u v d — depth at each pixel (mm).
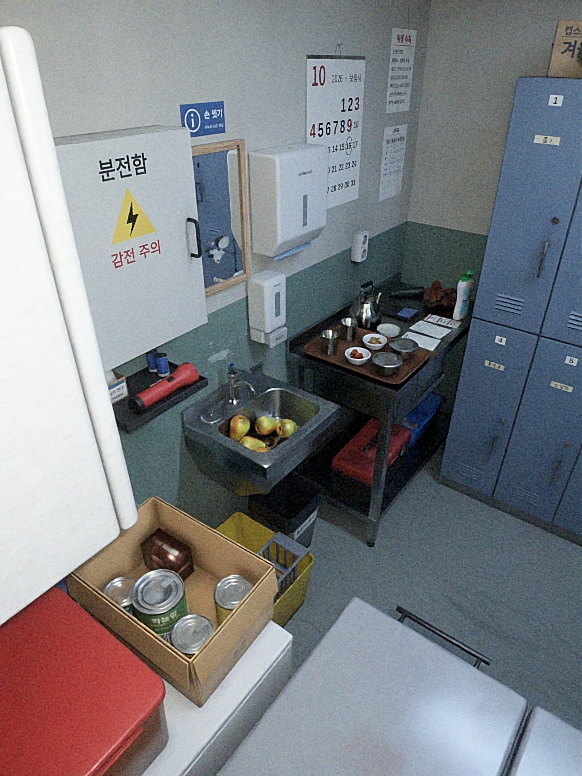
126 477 640
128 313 1209
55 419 527
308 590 2083
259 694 985
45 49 978
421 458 2499
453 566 2179
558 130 1614
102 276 1119
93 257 1086
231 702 916
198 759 858
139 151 1088
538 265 1835
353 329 2052
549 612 1987
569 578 2119
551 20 1836
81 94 1065
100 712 739
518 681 1762
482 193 2263
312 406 1789
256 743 815
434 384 2014
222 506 2040
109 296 1151
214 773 937
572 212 1698
